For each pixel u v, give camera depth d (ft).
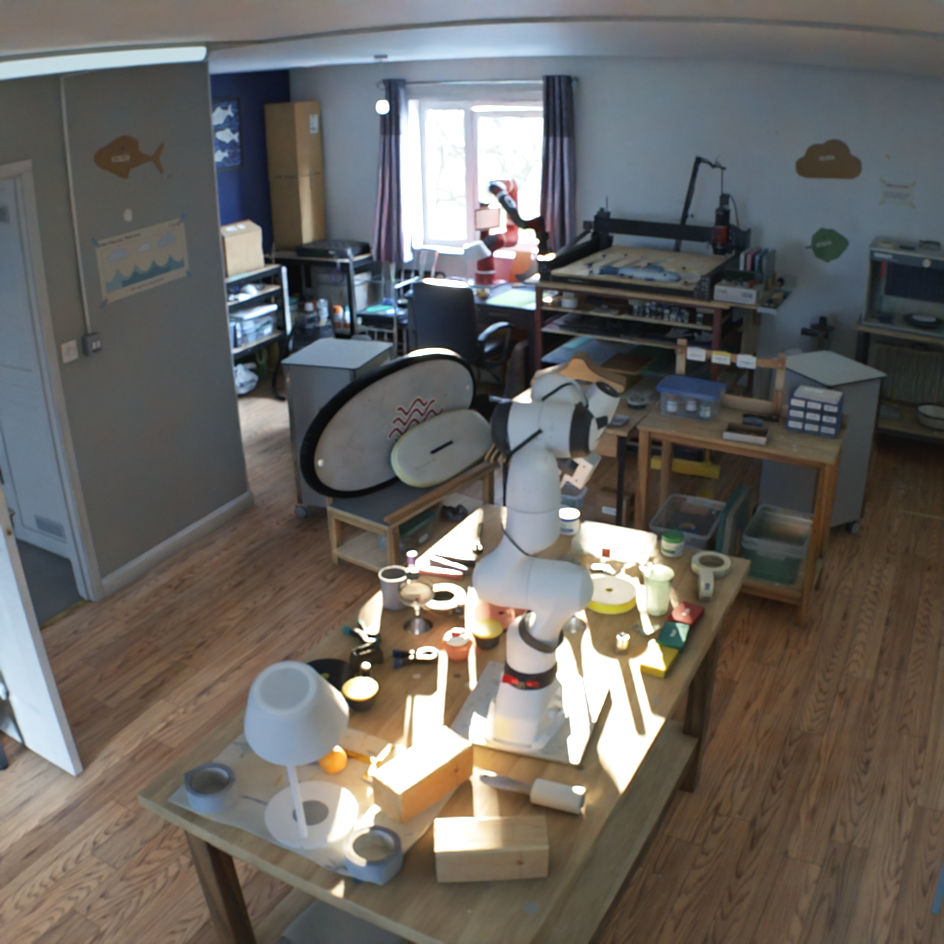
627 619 8.014
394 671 7.403
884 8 5.047
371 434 14.121
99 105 11.836
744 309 16.017
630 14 7.270
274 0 5.337
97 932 7.982
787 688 11.453
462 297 18.399
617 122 19.834
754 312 18.626
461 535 9.517
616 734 6.614
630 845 8.125
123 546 14.084
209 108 13.754
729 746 10.502
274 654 12.484
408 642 7.779
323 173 24.003
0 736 10.674
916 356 18.134
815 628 12.673
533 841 5.293
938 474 17.376
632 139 19.830
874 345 18.505
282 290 22.650
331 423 13.370
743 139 18.622
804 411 12.650
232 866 6.547
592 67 19.571
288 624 13.170
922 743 10.231
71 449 12.747
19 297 13.076
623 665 7.397
